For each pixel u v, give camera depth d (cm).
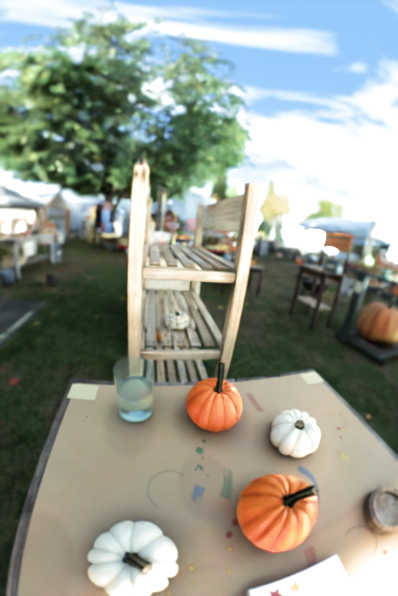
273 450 33.2
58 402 112.4
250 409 44.4
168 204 1864.5
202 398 36.9
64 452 28.3
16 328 184.0
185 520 20.5
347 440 32.8
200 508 22.5
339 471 26.1
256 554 14.7
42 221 935.1
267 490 19.6
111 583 8.3
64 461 26.6
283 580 9.1
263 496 18.9
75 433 32.8
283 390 50.9
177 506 22.7
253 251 1270.4
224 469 29.6
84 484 23.6
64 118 489.5
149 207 119.4
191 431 37.8
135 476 27.0
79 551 13.1
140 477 27.0
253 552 15.0
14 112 464.6
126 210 2404.8
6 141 480.9
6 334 169.6
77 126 497.0
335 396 47.3
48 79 318.1
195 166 732.0
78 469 25.9
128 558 11.4
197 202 1898.7
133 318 63.6
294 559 12.6
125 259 632.9
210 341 78.5
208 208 116.7
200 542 17.1
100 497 22.2
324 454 30.6
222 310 301.8
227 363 75.3
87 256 635.9
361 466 25.7
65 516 17.6
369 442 30.7
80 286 339.4
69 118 494.3
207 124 596.8
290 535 13.3
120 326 225.0
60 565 10.0
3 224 836.2
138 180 51.2
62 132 506.9
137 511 21.1
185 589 10.0
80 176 771.6
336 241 253.7
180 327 83.7
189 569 13.0
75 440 31.4
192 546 16.5
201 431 37.9
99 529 17.1
